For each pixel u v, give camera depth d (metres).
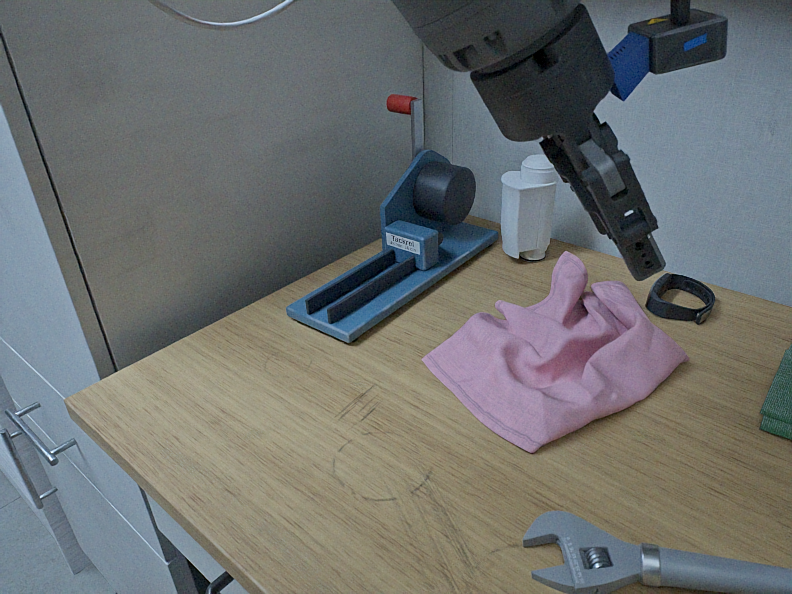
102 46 0.555
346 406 0.558
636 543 0.422
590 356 0.588
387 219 0.747
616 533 0.430
